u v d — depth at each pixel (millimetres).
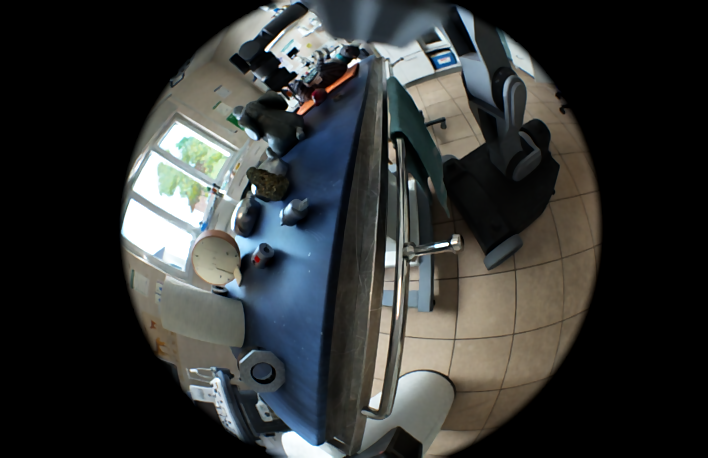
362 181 246
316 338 145
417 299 706
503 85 186
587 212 258
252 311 255
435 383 469
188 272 1146
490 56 145
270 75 321
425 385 453
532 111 572
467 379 461
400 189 205
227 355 1176
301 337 157
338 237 185
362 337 178
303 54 1462
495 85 202
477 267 676
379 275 189
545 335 300
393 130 243
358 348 174
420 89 1455
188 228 1092
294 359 151
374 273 182
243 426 208
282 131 393
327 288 162
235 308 267
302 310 171
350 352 169
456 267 744
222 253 331
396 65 1289
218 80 1236
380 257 197
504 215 518
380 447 116
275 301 212
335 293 167
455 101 1088
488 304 576
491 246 526
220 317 222
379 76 474
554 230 434
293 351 156
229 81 1420
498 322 508
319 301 161
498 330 491
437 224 888
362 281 209
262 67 277
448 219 856
